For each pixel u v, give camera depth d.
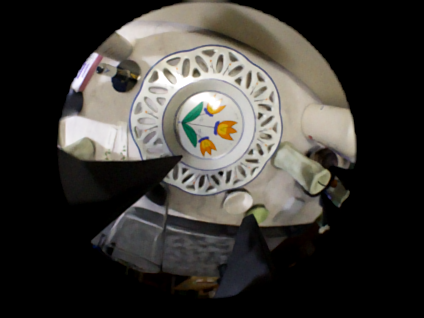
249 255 0.058
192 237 0.279
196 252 0.315
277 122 0.184
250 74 0.175
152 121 0.190
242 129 0.195
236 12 0.083
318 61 0.094
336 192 0.204
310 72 0.133
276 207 0.288
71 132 0.175
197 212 0.267
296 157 0.170
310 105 0.188
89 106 0.165
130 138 0.197
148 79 0.146
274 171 0.244
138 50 0.145
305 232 2.225
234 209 0.254
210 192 0.217
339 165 0.272
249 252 0.060
